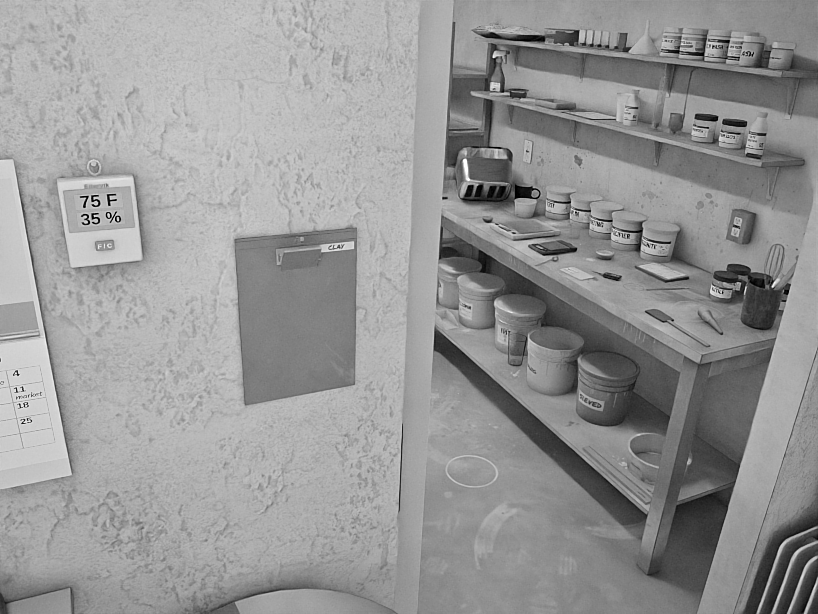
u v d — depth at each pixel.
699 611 2.011
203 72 0.782
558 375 3.012
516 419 3.314
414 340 1.214
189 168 0.816
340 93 0.859
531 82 3.582
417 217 1.123
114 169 0.781
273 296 0.919
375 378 1.047
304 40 0.816
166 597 1.037
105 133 0.763
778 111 2.322
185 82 0.778
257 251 0.885
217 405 0.951
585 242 2.970
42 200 0.761
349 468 1.092
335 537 1.135
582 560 2.462
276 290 0.917
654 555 2.370
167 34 0.751
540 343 3.188
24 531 0.899
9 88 0.707
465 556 2.460
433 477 2.875
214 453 0.977
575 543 2.542
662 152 2.829
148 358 0.883
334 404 1.033
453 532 2.573
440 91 1.057
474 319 3.647
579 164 3.321
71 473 0.885
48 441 0.853
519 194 3.516
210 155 0.821
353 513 1.132
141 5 0.730
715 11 2.494
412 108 0.907
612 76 3.033
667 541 2.567
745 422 2.625
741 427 2.645
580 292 2.493
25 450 0.845
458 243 4.205
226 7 0.766
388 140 0.910
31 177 0.747
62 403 0.857
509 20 3.683
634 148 2.972
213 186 0.836
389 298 1.004
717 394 2.734
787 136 2.305
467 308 3.640
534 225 3.070
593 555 2.487
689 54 2.437
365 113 0.883
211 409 0.949
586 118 2.920
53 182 0.759
